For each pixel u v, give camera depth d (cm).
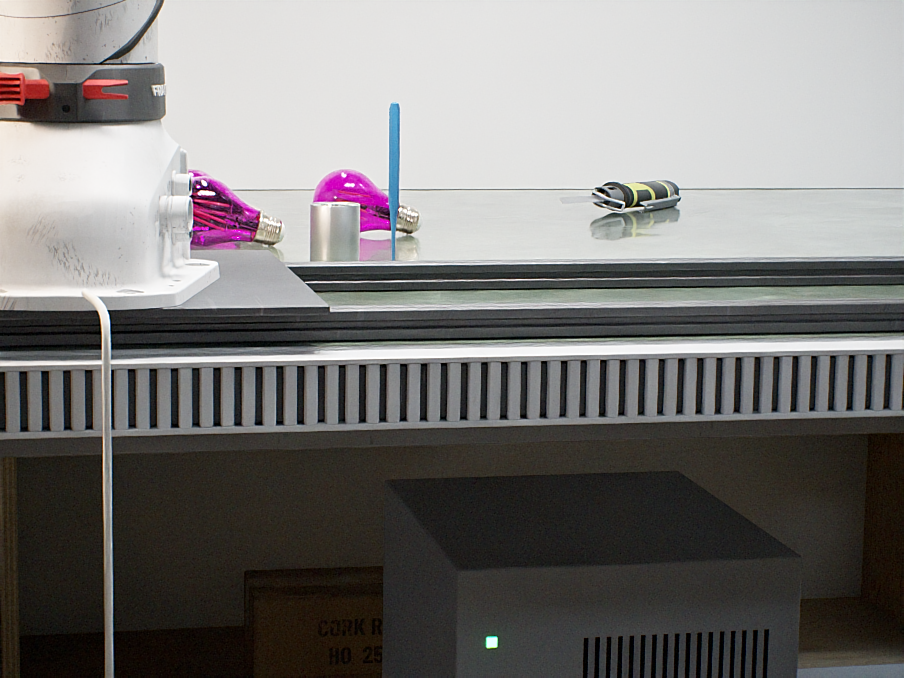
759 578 181.1
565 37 241.1
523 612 177.2
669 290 157.8
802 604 321.8
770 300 138.1
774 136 248.1
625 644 179.5
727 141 247.0
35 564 298.7
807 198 237.1
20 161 128.9
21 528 297.5
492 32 239.3
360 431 132.2
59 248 126.2
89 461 298.1
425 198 229.7
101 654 291.8
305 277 153.7
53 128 130.8
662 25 243.3
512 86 240.8
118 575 301.5
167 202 132.5
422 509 196.2
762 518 321.4
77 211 126.6
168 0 231.4
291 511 305.4
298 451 304.3
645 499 201.6
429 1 237.3
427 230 197.1
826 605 321.4
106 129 131.5
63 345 127.9
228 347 128.9
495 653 177.2
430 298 151.5
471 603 176.1
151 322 128.7
